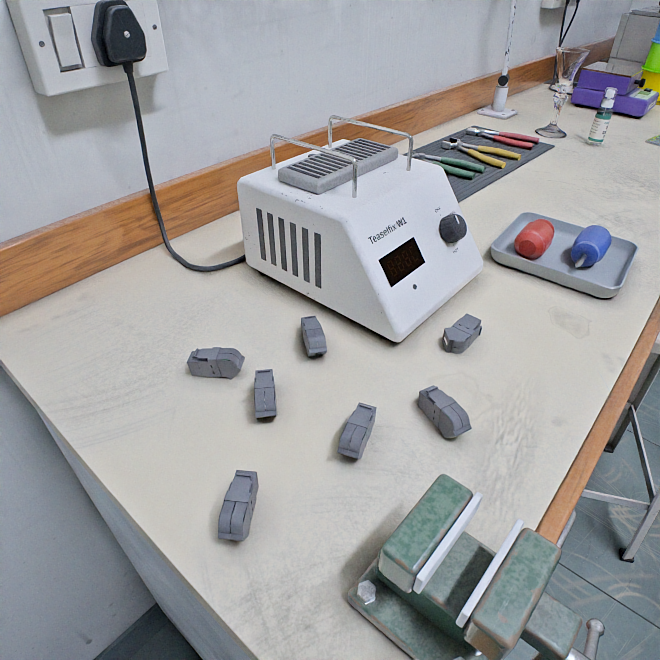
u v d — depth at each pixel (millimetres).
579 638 1010
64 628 793
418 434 368
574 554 1159
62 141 473
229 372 408
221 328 469
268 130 676
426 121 949
